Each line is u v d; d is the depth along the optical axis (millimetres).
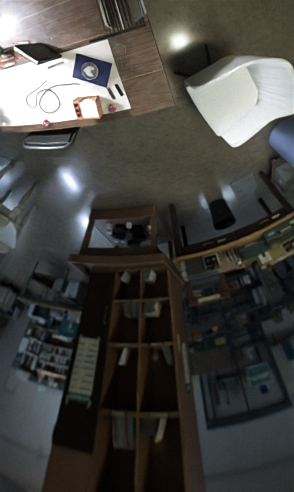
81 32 812
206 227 1478
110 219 1311
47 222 1461
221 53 1587
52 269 1352
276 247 553
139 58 809
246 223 1473
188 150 1547
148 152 1545
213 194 1515
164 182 1527
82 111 742
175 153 1545
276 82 848
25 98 795
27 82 799
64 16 814
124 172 1532
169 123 1560
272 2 1609
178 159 1542
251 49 1590
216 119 1063
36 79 800
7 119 788
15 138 1534
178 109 1566
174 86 1574
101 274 634
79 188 1513
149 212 1371
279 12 1605
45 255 1389
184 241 1207
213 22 1598
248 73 1079
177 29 1594
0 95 794
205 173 1532
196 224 1484
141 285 531
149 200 1512
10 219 794
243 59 939
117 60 808
